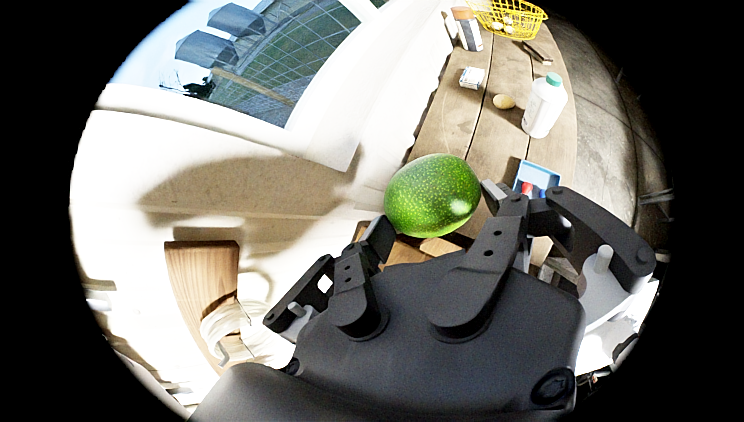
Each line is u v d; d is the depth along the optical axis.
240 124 0.194
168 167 0.088
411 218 0.097
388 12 0.215
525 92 0.273
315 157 0.297
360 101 0.260
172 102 0.092
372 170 0.382
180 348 0.113
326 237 0.353
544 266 0.684
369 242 0.103
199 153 0.109
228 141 0.128
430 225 0.094
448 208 0.085
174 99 0.092
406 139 0.402
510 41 0.248
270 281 0.271
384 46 0.247
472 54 0.331
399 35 0.231
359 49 0.258
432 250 0.925
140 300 0.072
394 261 0.358
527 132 0.281
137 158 0.056
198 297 0.129
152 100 0.064
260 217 0.220
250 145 0.149
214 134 0.113
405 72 0.269
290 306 0.066
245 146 0.145
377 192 0.438
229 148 0.133
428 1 0.188
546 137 0.263
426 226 0.096
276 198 0.205
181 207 0.114
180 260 0.108
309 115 0.278
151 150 0.066
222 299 0.159
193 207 0.126
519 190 0.301
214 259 0.143
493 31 0.271
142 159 0.061
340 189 0.293
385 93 0.241
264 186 0.185
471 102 0.351
